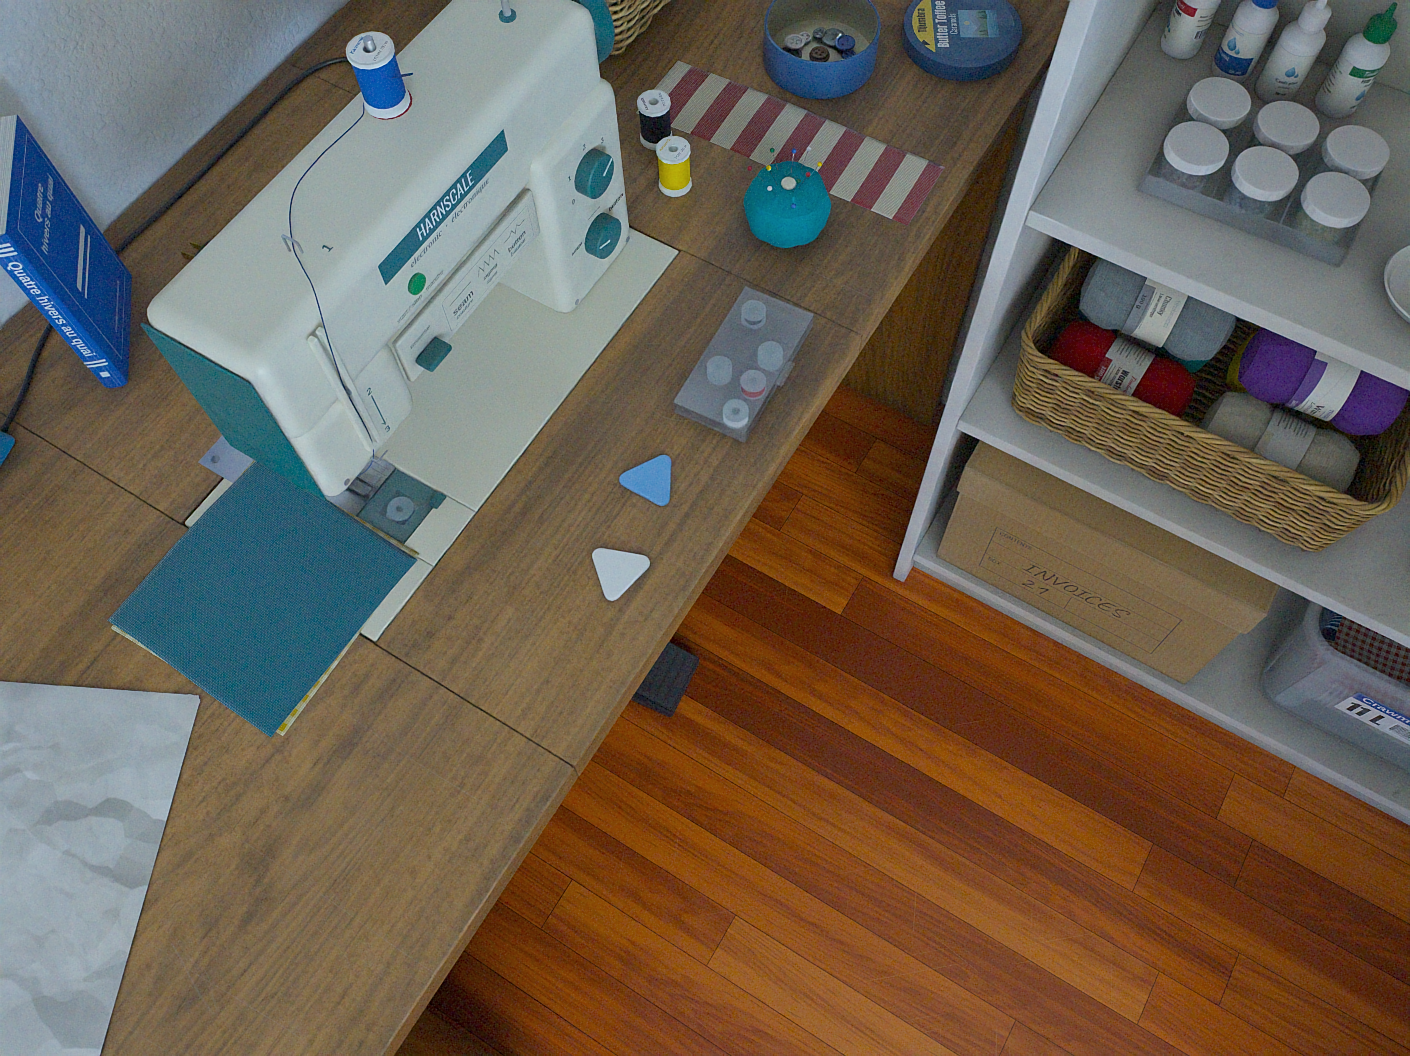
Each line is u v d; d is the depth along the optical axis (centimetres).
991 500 137.8
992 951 143.5
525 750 79.9
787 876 147.9
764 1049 139.0
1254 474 111.9
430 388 93.2
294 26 109.4
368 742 80.4
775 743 155.5
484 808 78.2
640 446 90.5
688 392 92.6
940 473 138.0
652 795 152.7
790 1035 139.6
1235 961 142.5
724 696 158.6
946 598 164.4
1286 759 152.9
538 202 83.8
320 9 111.3
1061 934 144.2
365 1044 71.9
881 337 165.5
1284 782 152.1
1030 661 160.1
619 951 144.2
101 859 77.0
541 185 82.3
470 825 77.7
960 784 152.7
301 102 107.4
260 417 70.7
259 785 79.2
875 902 146.3
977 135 104.2
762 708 157.7
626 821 151.3
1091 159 100.1
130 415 92.5
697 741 155.8
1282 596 154.0
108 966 74.0
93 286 90.5
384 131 73.8
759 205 95.5
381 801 78.5
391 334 75.9
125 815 78.3
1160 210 97.5
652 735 156.3
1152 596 136.4
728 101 106.5
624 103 106.6
